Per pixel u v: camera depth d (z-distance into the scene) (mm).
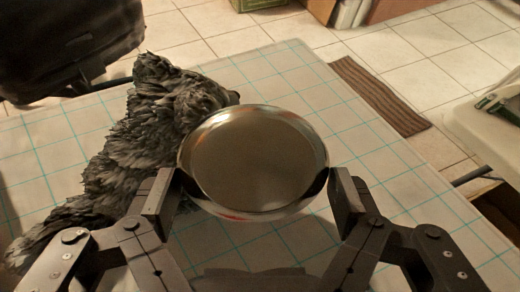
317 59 607
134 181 356
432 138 1500
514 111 643
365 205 143
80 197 408
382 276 413
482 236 447
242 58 598
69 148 483
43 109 516
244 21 1851
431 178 489
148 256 106
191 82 319
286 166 123
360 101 560
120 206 367
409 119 1542
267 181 122
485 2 2069
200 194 153
